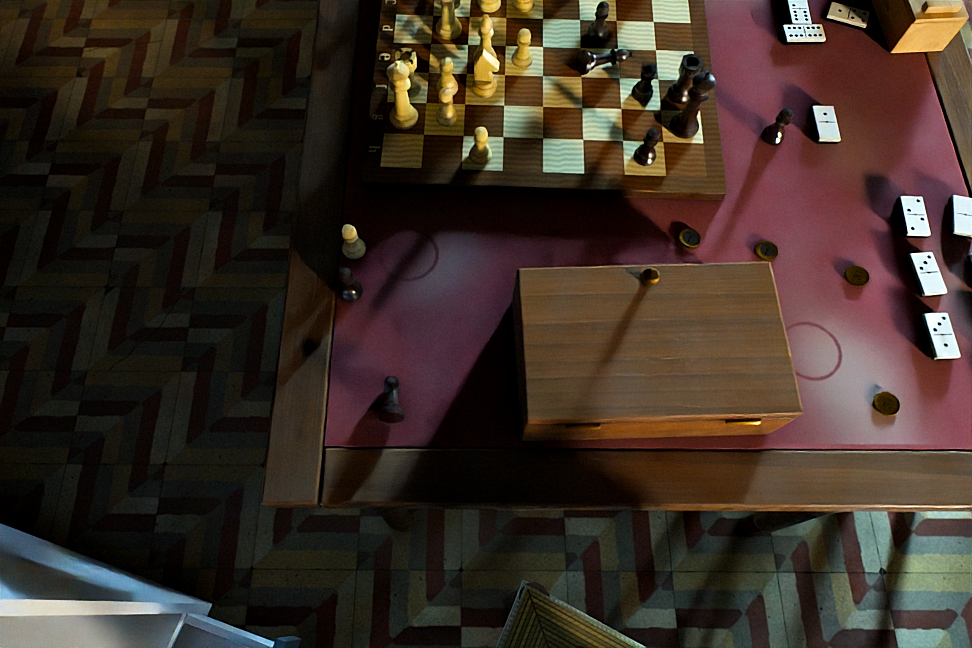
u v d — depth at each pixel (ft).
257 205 5.337
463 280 2.382
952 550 4.344
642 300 2.081
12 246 5.210
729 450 2.154
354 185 2.532
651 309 2.070
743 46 2.774
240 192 5.383
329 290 2.366
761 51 2.763
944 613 4.206
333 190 2.520
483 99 2.618
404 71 2.354
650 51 2.703
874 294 2.354
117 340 4.916
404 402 2.217
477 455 2.147
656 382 1.982
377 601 4.248
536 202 2.500
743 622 4.192
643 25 2.754
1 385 4.792
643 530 4.401
